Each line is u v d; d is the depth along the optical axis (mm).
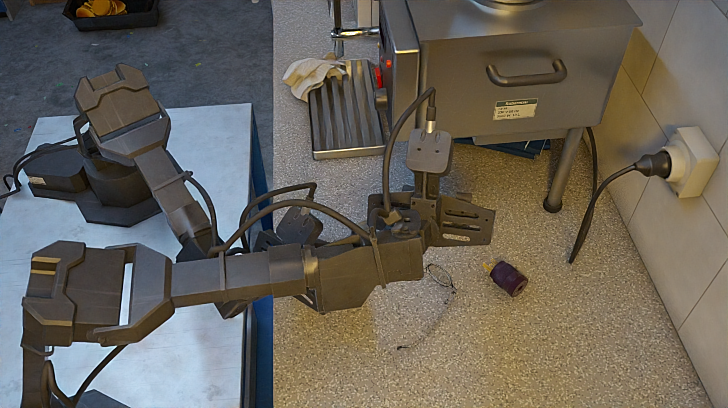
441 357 907
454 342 923
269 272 622
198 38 3065
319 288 629
